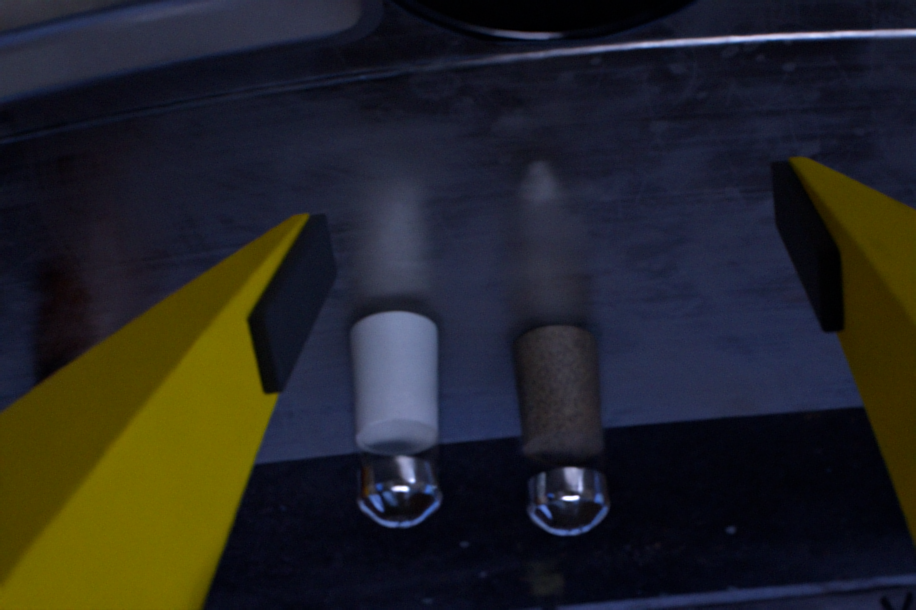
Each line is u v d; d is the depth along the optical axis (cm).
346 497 302.9
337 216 51.0
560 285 56.6
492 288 56.5
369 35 41.6
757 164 49.1
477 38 30.4
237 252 13.6
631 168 49.2
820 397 67.0
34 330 56.5
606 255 54.6
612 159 48.6
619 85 44.7
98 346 11.2
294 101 44.4
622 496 311.4
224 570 338.0
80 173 46.8
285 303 12.9
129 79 39.3
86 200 48.4
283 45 38.7
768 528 333.9
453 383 63.9
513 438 281.2
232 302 11.8
